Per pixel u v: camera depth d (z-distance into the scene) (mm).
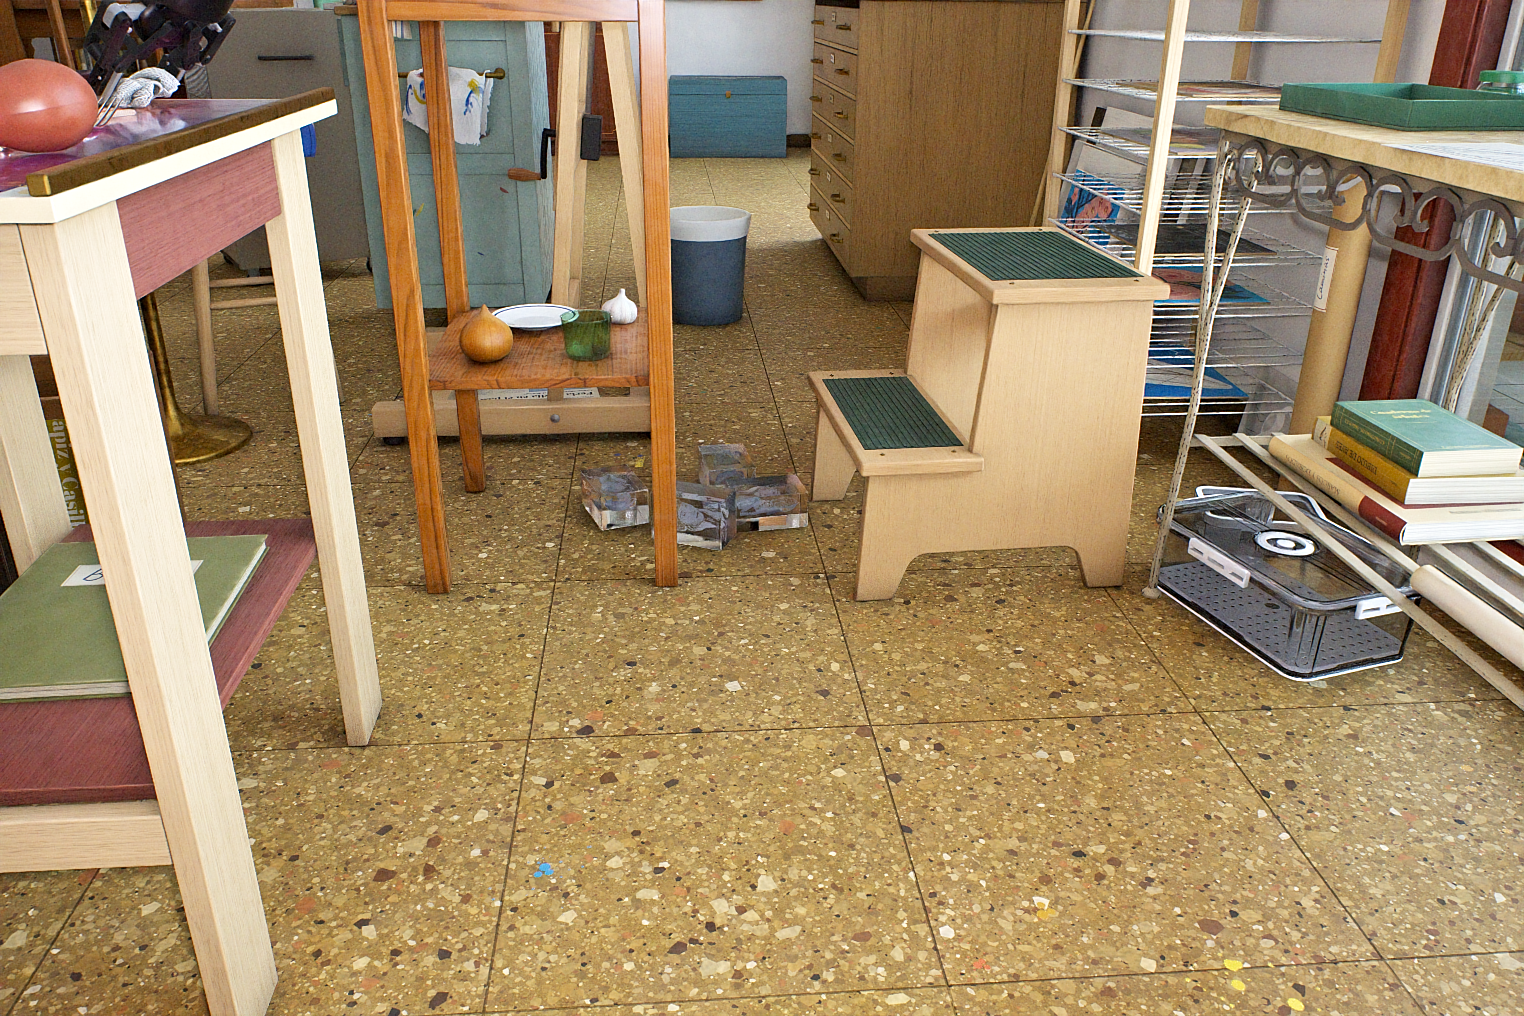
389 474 2102
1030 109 3128
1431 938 1084
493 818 1232
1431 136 1152
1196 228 2178
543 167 2307
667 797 1267
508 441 2260
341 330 2983
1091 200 2743
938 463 1581
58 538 1272
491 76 2611
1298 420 1924
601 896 1128
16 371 1198
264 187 1058
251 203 1023
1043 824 1230
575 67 2014
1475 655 1067
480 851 1185
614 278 3542
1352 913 1113
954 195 3204
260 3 4697
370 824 1222
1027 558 1809
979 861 1177
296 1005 1004
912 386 1871
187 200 884
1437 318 1763
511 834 1209
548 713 1412
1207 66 2422
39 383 1631
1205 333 1517
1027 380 1573
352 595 1302
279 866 1162
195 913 889
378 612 1637
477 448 2000
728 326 3045
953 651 1552
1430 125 1193
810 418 2394
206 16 1047
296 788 1276
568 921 1097
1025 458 1619
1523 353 2025
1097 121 2971
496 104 2687
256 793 1267
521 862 1171
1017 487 1636
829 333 2990
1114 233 2125
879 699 1445
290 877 1148
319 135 3344
